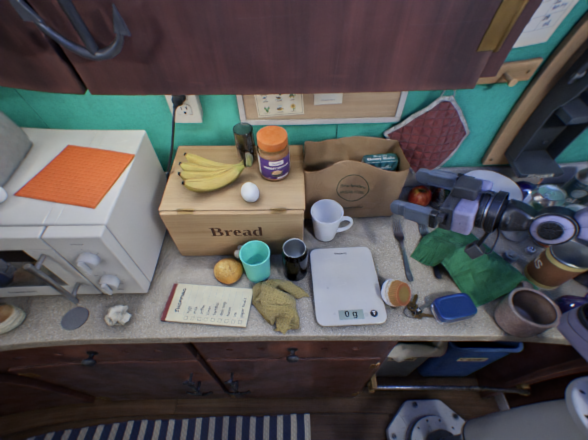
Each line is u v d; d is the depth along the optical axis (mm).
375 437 1420
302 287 849
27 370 993
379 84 443
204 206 777
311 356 943
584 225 463
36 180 722
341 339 796
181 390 1296
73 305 833
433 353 1194
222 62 419
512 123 868
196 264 897
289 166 820
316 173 834
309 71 428
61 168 744
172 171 850
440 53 412
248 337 783
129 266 745
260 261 891
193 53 411
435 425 1349
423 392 1521
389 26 387
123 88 448
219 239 846
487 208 520
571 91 756
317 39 398
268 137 750
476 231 948
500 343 1319
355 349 894
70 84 446
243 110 836
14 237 639
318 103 825
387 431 1403
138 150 793
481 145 947
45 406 1418
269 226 801
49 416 1510
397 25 387
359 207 945
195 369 1047
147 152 840
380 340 800
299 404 1499
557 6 696
